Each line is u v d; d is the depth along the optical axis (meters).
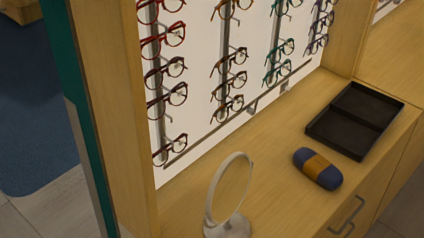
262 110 1.516
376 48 1.812
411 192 2.335
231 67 1.235
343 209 1.321
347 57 1.604
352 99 1.563
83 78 0.896
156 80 0.990
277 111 1.514
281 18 1.277
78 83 0.919
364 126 1.461
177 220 1.182
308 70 1.654
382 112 1.514
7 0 2.302
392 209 2.252
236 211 1.196
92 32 0.769
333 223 1.309
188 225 1.171
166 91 1.066
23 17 2.382
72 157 2.480
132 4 0.680
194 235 1.148
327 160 1.291
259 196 1.245
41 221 2.166
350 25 1.530
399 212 2.239
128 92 0.787
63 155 2.490
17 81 2.979
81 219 2.178
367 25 1.513
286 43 1.294
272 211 1.208
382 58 1.760
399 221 2.199
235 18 1.063
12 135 2.600
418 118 1.523
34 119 2.705
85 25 0.774
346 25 1.541
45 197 2.273
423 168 2.461
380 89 1.616
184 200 1.231
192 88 1.142
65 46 0.872
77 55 0.856
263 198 1.240
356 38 1.539
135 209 1.066
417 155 2.066
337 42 1.602
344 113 1.490
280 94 1.569
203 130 1.287
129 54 0.727
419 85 1.634
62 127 2.657
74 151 2.514
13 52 3.231
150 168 0.936
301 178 1.296
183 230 1.159
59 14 0.819
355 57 1.582
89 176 1.175
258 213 1.202
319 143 1.403
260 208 1.215
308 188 1.269
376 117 1.495
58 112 2.756
